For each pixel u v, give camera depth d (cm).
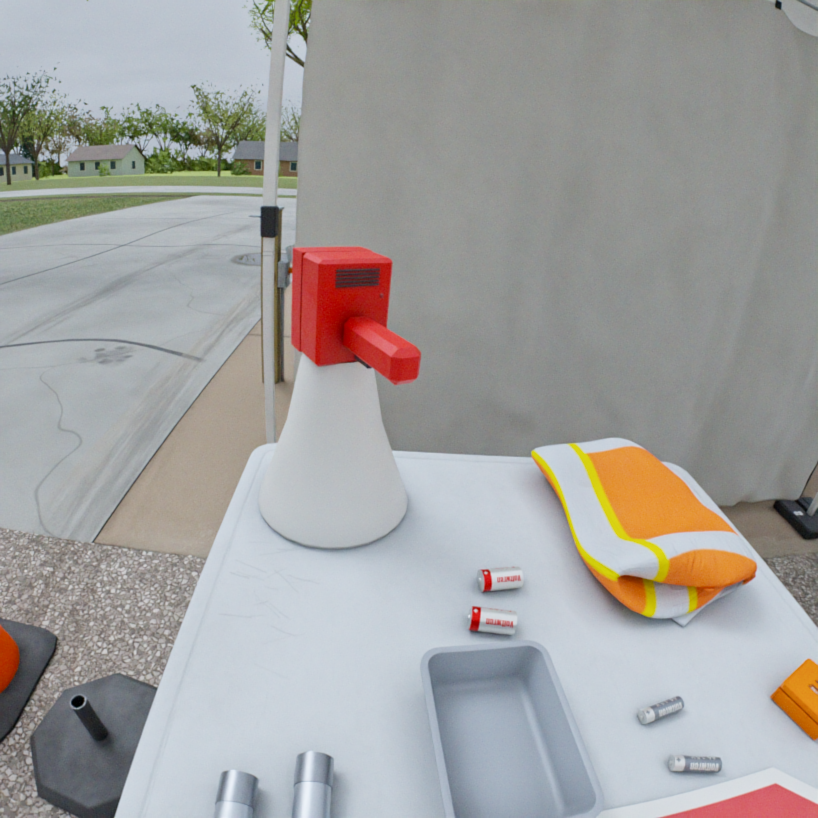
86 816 66.1
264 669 39.8
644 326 143.1
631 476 67.7
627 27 105.0
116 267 499.6
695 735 35.8
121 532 145.2
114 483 167.3
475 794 31.0
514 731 36.4
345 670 41.1
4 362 248.1
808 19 161.0
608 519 61.9
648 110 117.8
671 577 48.6
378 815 29.2
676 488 65.9
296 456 55.0
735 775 31.7
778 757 32.7
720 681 41.2
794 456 177.2
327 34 104.2
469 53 107.6
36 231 759.1
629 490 66.3
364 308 50.4
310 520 54.8
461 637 46.0
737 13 104.3
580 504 63.6
